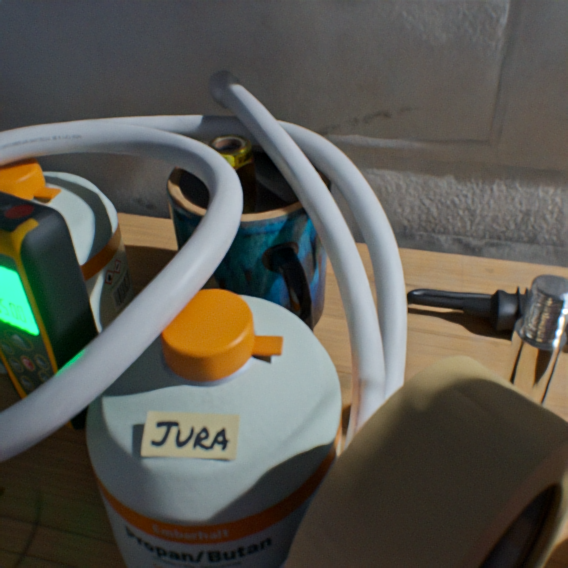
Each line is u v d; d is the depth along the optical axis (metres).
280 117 0.423
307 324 0.294
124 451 0.199
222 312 0.216
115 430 0.205
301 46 0.392
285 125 0.337
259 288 0.315
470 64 0.369
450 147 0.400
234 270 0.308
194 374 0.205
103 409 0.213
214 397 0.204
